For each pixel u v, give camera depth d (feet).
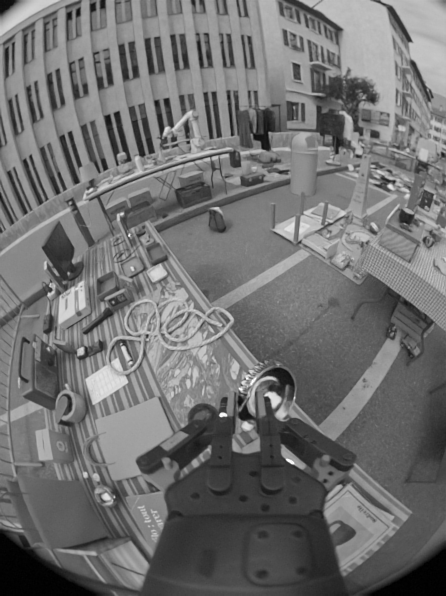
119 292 2.110
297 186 9.944
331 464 0.223
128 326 2.017
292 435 0.335
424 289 2.025
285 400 0.562
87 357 1.713
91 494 0.628
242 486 0.198
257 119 12.918
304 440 0.296
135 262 2.885
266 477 0.197
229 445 0.286
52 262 2.202
